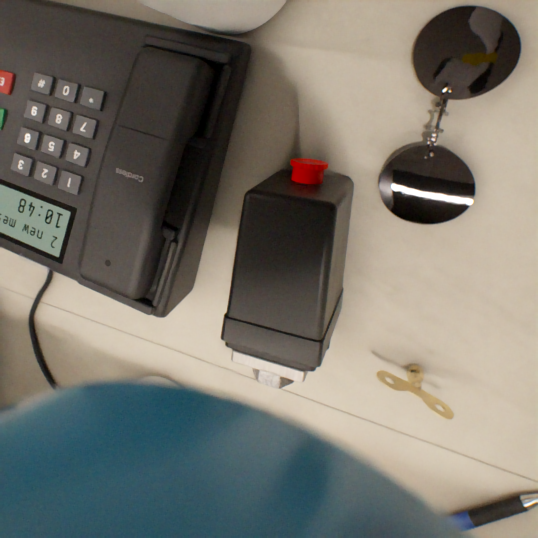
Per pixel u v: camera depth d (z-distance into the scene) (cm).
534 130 28.9
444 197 31.0
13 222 39.7
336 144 33.7
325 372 37.7
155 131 31.3
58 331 48.5
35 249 38.9
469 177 30.0
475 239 31.4
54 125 37.7
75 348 48.0
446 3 29.3
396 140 32.1
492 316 32.0
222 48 33.0
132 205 31.8
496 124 29.6
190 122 31.4
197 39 33.7
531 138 29.0
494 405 33.1
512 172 29.8
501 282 31.3
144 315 43.7
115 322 45.2
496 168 30.1
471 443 34.3
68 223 37.8
